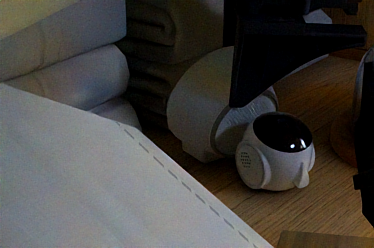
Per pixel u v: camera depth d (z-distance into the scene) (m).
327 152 0.710
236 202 0.620
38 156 0.151
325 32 0.572
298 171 0.607
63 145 0.157
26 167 0.147
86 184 0.151
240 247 0.165
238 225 0.175
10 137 0.151
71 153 0.156
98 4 0.611
